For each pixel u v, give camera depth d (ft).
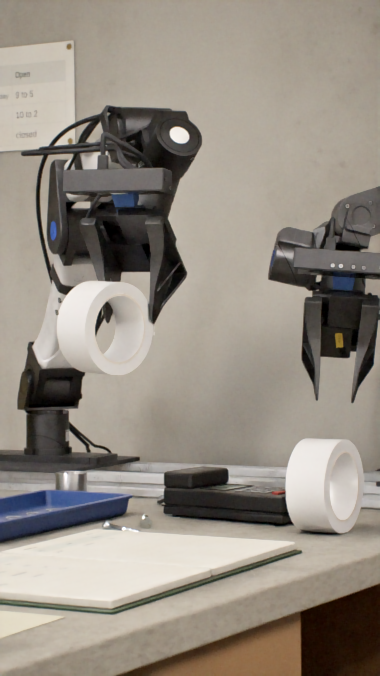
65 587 5.087
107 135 6.497
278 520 6.660
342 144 8.293
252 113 8.546
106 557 5.661
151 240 6.504
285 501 6.664
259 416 8.569
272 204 8.501
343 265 6.760
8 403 9.380
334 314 6.905
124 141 6.811
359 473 6.569
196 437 8.763
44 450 8.085
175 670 4.968
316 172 8.370
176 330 8.809
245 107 8.566
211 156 8.675
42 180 9.224
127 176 6.410
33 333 9.281
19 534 6.405
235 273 8.620
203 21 8.679
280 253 7.089
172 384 8.830
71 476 7.277
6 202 9.353
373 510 7.121
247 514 6.750
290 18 8.423
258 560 5.714
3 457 8.176
